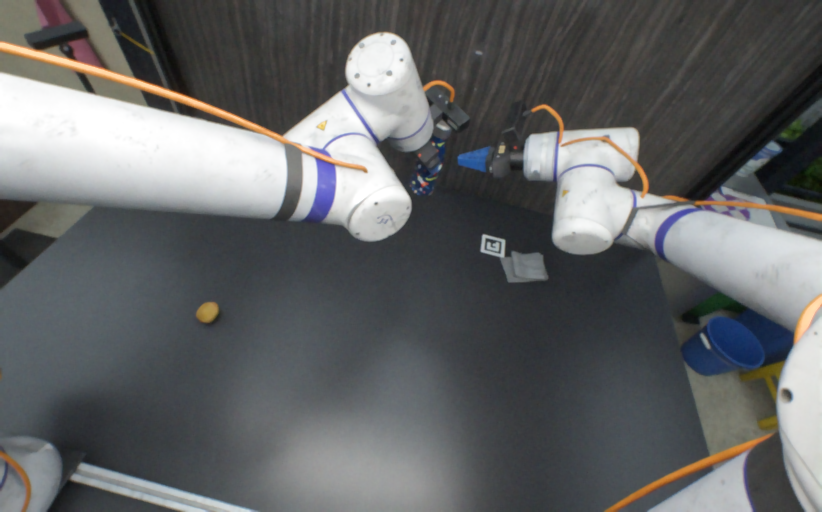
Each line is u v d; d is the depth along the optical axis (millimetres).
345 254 1146
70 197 300
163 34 1159
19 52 250
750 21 837
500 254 1241
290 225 1185
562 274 1227
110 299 948
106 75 281
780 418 183
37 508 636
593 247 635
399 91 518
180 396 834
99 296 949
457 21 965
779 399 186
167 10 1110
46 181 280
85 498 702
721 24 852
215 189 355
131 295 963
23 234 1991
